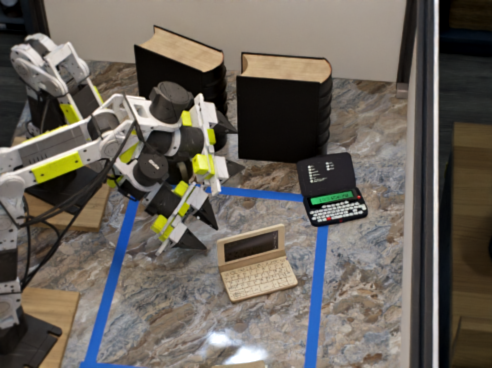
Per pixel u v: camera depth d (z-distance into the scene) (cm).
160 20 260.0
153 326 216.4
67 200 186.3
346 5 249.7
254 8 253.7
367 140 251.6
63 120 218.6
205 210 221.2
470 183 236.2
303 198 237.8
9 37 416.3
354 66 263.2
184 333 215.1
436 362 142.9
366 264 226.4
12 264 193.5
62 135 183.3
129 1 256.9
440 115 383.2
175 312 218.7
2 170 185.0
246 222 234.9
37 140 183.2
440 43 403.5
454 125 248.8
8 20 412.4
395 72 263.0
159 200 216.7
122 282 224.1
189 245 217.6
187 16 258.0
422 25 190.9
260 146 244.0
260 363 209.1
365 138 252.1
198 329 215.7
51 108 216.0
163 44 237.1
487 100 388.2
